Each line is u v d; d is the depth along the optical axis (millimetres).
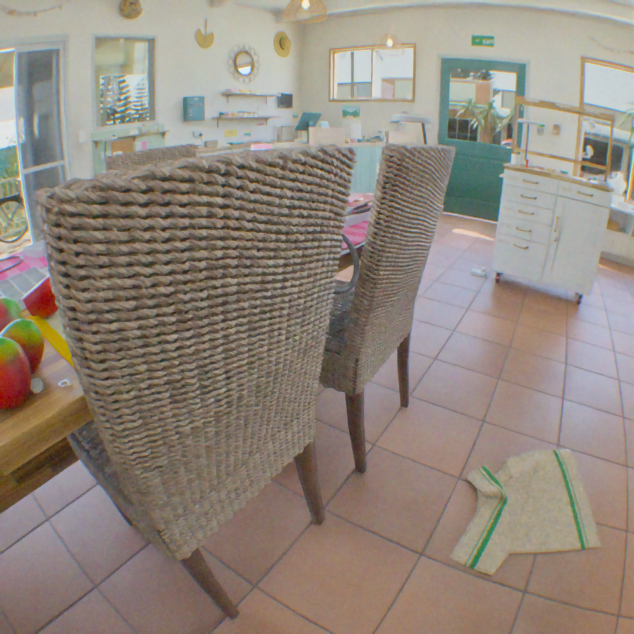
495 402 1503
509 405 1481
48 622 578
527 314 2246
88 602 677
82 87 2610
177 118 3687
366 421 1423
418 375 1688
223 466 603
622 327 2096
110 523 932
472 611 731
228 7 3567
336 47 4653
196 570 613
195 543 596
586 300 2475
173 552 553
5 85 3347
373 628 715
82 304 283
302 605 776
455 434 1347
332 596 802
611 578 715
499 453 1244
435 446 1296
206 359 439
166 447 451
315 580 845
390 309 1023
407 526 1001
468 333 2028
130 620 665
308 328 639
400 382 1452
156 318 357
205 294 391
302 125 2886
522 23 3233
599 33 2759
